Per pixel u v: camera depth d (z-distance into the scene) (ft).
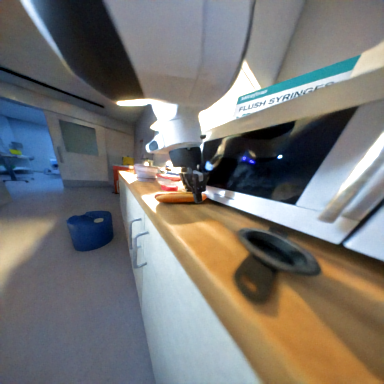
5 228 3.279
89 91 5.839
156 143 0.687
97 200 6.560
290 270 0.250
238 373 0.247
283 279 0.272
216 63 0.311
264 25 1.027
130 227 1.029
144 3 0.203
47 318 1.563
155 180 1.964
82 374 1.185
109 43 0.224
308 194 0.460
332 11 1.105
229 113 1.977
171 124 0.560
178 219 0.541
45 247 2.768
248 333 0.187
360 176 0.289
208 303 0.269
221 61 0.310
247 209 0.677
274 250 0.378
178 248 0.383
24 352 1.275
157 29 0.230
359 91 0.352
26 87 6.138
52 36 0.217
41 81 5.462
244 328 0.192
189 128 0.573
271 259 0.278
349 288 0.268
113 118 8.961
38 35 3.391
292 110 0.483
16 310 1.606
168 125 0.567
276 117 0.530
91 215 2.874
